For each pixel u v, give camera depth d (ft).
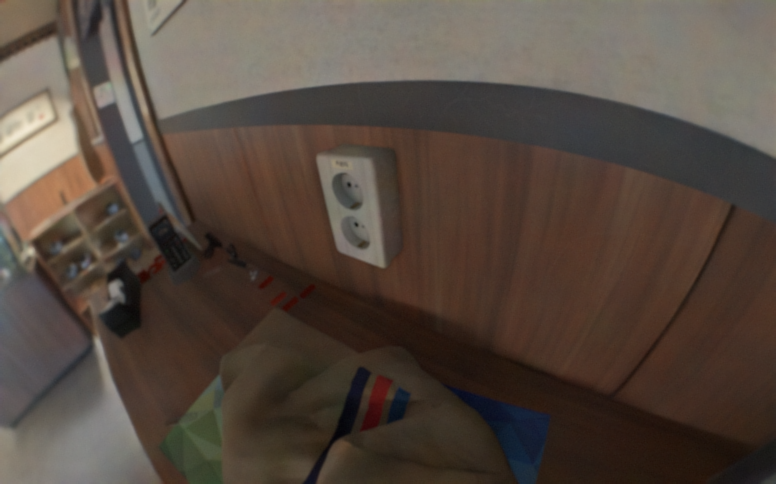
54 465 2.579
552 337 0.928
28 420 3.109
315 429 0.908
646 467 0.652
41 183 7.037
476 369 1.095
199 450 0.870
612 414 0.841
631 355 0.763
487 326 1.086
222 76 1.135
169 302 1.560
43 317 3.656
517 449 0.822
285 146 1.166
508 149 0.686
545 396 0.959
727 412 0.575
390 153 0.875
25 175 6.268
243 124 1.204
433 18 0.582
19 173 5.988
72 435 3.177
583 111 0.509
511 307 0.967
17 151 5.632
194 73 1.249
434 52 0.638
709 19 0.242
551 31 0.465
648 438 0.727
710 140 0.359
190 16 1.007
